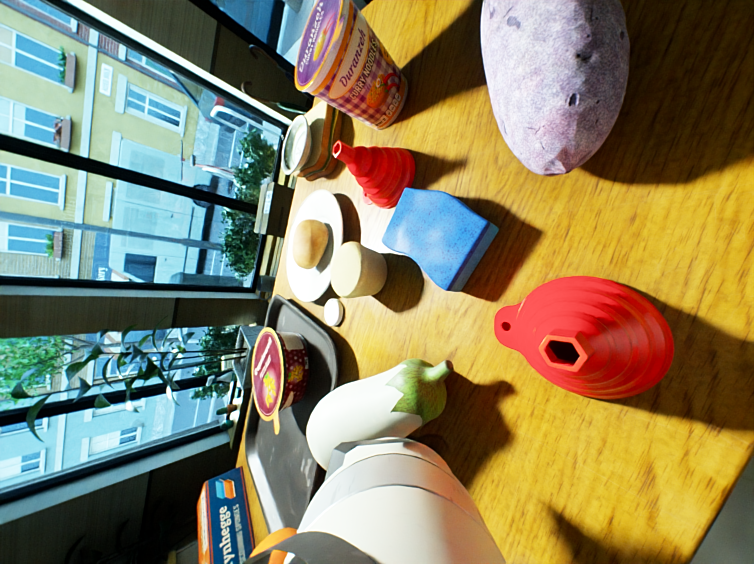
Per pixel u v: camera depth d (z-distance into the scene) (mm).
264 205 1621
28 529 1477
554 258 161
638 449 126
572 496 143
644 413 126
